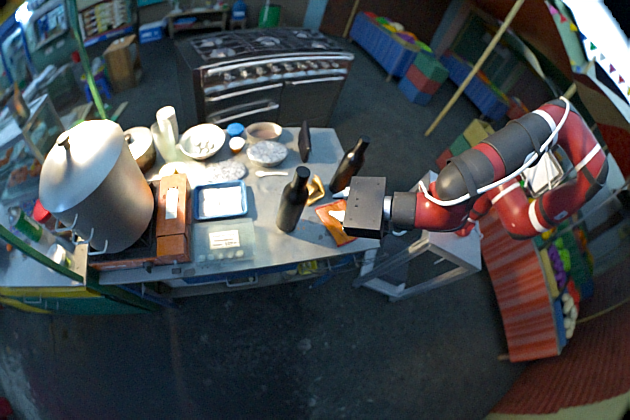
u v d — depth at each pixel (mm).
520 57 3104
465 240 888
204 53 997
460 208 347
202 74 976
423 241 880
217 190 733
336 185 792
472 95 3915
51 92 1310
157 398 924
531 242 1242
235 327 1263
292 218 640
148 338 1085
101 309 751
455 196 328
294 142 926
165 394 954
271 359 1222
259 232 715
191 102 1195
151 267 546
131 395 872
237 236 648
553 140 253
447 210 370
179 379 1027
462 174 312
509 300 1437
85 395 724
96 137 308
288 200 571
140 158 640
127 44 1511
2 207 373
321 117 1925
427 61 2548
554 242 1264
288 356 1251
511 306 1408
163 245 542
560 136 247
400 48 2671
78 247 480
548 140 234
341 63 1425
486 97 3566
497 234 1583
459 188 321
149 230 552
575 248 1767
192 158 784
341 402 1166
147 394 914
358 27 3460
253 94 1308
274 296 1404
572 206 291
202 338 1183
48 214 349
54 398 563
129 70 1776
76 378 754
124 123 1747
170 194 610
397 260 1036
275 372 1189
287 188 566
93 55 2296
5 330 525
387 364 1334
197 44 1064
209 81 1041
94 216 333
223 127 1405
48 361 690
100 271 525
